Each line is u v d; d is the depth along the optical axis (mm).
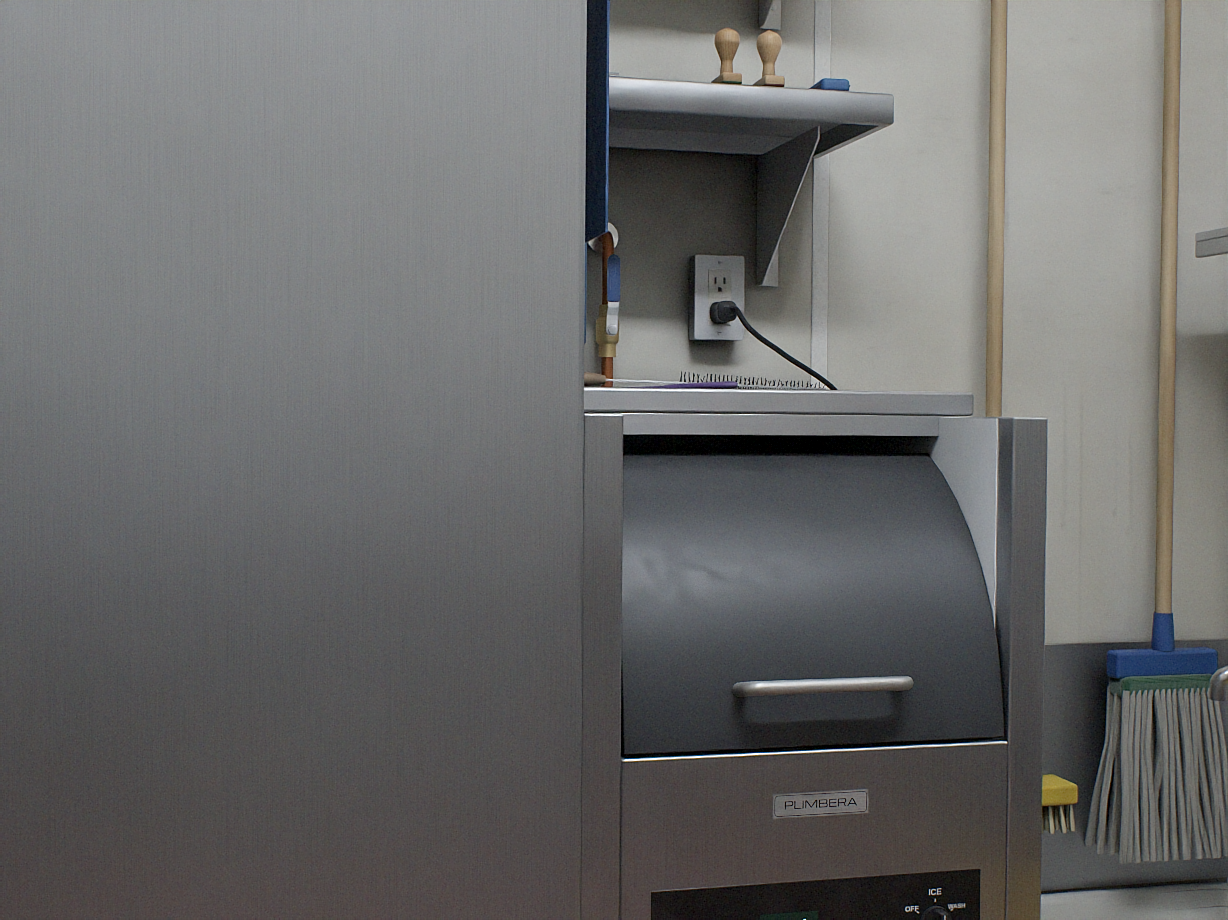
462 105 1227
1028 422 1509
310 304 1202
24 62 1147
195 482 1185
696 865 1438
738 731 1449
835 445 1957
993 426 1541
